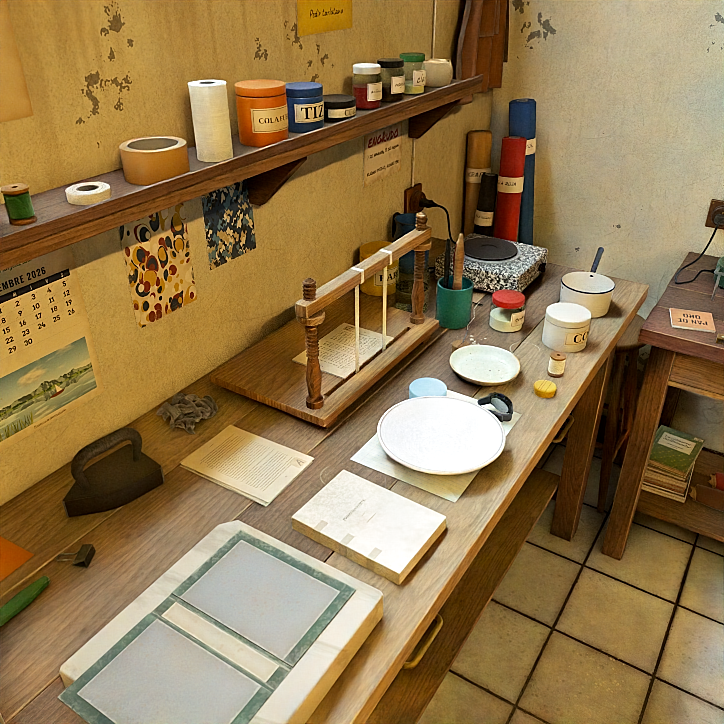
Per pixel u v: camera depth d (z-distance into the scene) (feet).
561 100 7.411
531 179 7.445
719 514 7.041
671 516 7.019
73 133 3.546
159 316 4.402
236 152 4.106
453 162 7.411
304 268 5.616
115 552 3.485
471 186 7.602
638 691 6.042
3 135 3.245
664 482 7.201
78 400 4.039
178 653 2.804
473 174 7.527
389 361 4.799
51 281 3.668
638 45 6.790
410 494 3.841
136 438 3.834
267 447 4.176
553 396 4.662
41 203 3.315
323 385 4.542
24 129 3.322
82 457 3.607
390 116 4.993
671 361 6.047
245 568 3.183
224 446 4.186
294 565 3.198
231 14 4.217
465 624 5.840
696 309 6.197
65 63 3.405
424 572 3.365
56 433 3.980
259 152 3.917
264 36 4.506
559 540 7.569
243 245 4.896
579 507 7.378
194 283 4.586
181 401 4.470
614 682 6.116
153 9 3.743
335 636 2.879
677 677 6.155
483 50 6.790
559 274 6.368
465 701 5.970
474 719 5.831
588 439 6.841
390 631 3.078
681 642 6.462
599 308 5.570
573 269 6.463
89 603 3.216
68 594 3.261
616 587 7.015
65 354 3.872
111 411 4.288
